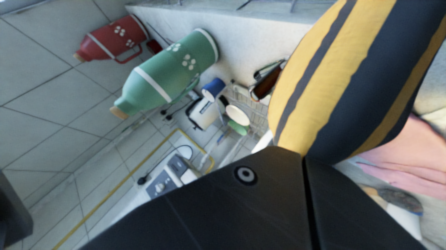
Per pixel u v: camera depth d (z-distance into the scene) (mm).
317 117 58
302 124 60
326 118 56
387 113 58
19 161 566
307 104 63
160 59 283
